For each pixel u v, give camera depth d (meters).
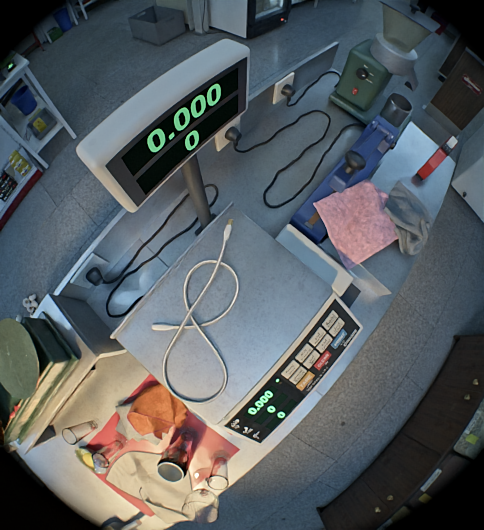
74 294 0.558
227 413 0.455
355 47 0.563
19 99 1.392
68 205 1.634
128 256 0.655
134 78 1.935
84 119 1.826
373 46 0.532
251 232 0.539
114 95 1.885
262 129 0.750
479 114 2.023
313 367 0.536
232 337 0.491
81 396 0.561
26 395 0.305
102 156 0.196
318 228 0.613
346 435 1.308
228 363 0.479
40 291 1.485
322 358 0.538
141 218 0.614
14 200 1.564
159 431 0.509
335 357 0.554
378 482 0.991
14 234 1.579
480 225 1.654
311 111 0.766
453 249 1.597
